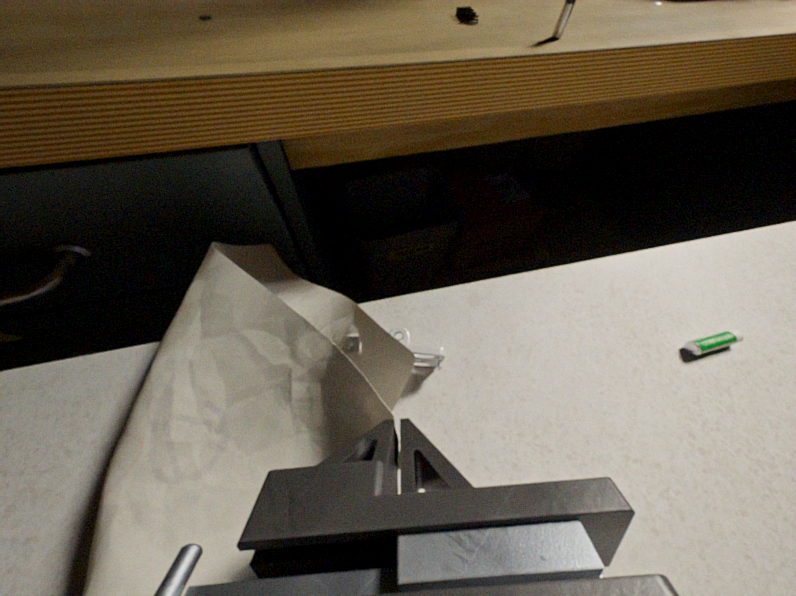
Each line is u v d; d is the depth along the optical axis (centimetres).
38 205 19.4
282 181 25.2
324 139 24.6
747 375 20.3
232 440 13.6
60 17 16.3
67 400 16.9
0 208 19.0
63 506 14.5
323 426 13.7
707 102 34.6
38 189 18.6
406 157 99.4
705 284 24.2
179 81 14.3
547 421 17.9
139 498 12.2
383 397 14.9
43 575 13.3
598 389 19.1
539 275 23.6
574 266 24.3
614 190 113.1
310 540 6.0
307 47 16.6
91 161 18.5
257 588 5.9
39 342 31.0
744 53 23.1
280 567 6.5
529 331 21.0
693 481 16.8
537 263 102.3
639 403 18.9
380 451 9.1
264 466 13.3
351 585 5.8
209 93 15.0
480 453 16.8
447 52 17.5
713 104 35.2
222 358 14.9
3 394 16.8
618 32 20.8
